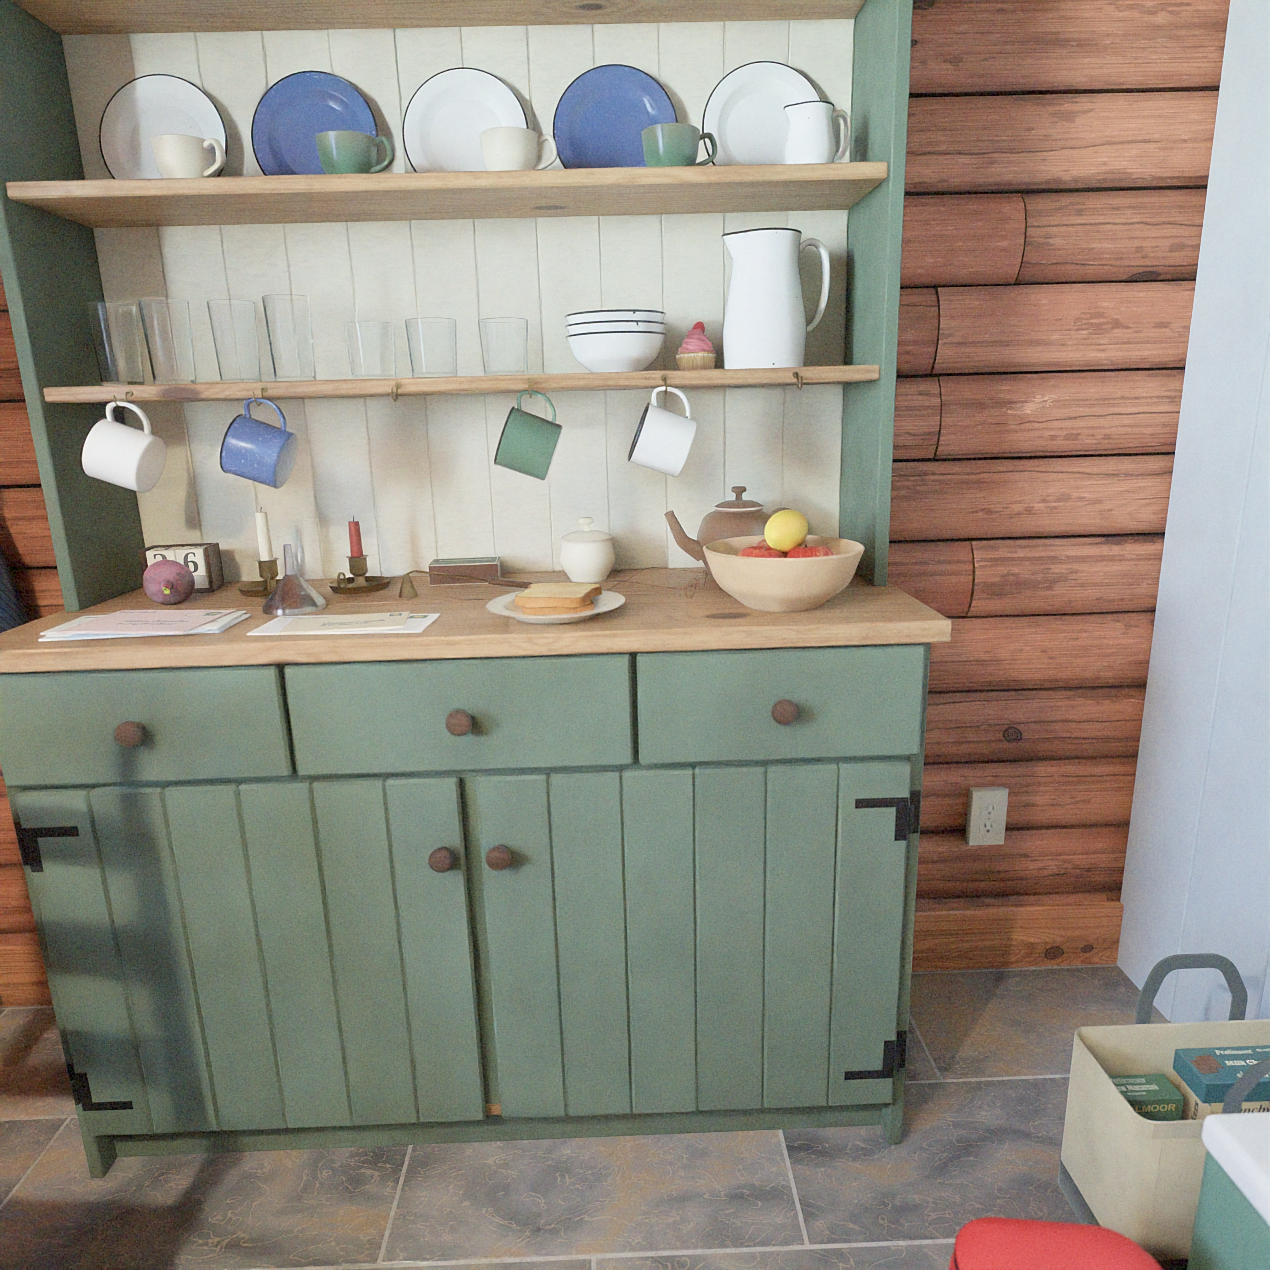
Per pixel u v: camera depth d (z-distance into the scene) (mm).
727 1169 1389
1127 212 1527
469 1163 1414
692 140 1289
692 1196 1343
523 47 1406
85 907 1263
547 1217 1315
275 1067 1337
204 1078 1338
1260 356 1398
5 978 1808
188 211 1356
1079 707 1753
